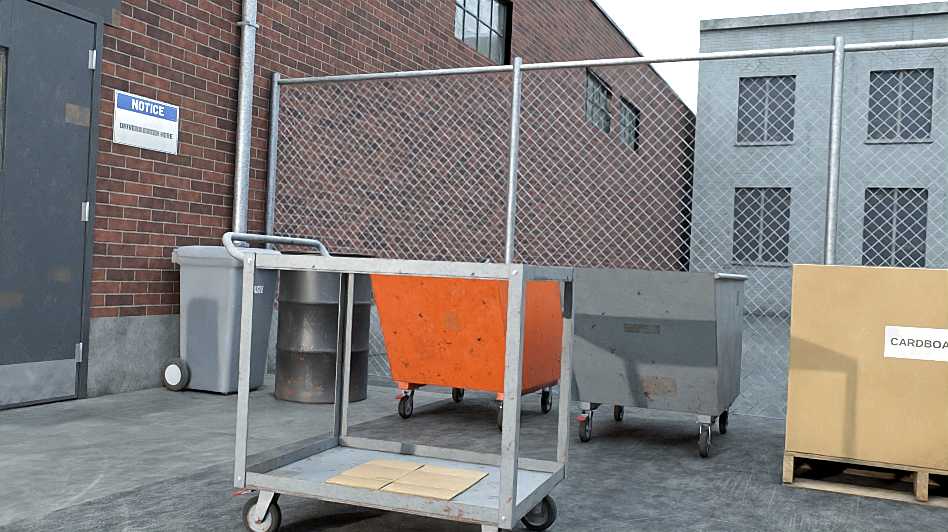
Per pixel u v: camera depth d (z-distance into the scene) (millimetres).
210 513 2687
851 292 3311
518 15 10461
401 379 4478
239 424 2420
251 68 5696
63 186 4497
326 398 4862
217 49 5541
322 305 4850
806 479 3448
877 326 3271
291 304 4896
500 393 4254
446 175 8771
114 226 4820
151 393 4949
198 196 5433
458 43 8909
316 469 2632
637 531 2700
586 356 3955
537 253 11461
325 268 2338
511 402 2144
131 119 4899
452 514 2197
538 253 11498
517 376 2139
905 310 3233
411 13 7940
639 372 3881
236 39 5707
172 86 5187
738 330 4396
